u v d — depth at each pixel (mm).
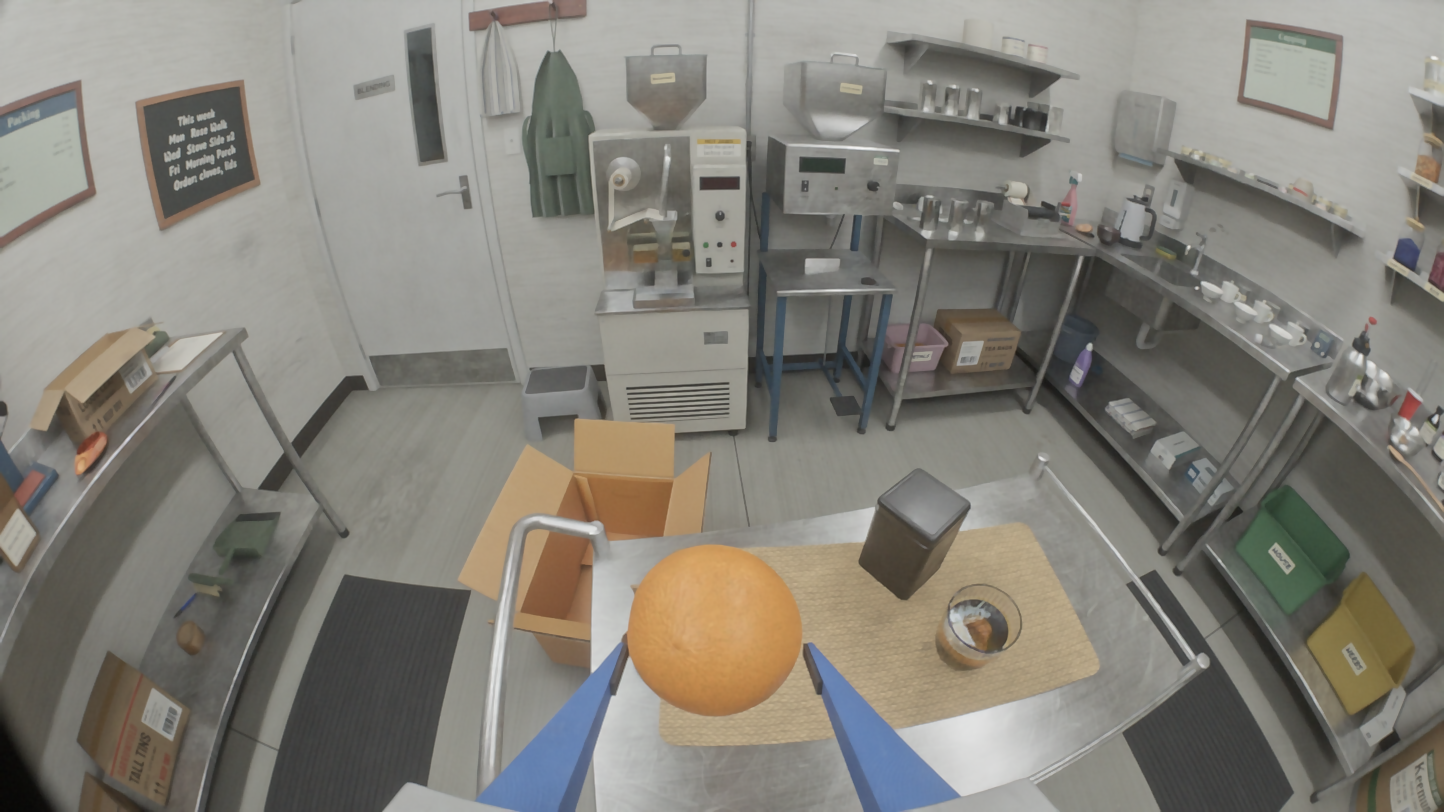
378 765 709
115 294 637
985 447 1953
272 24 1113
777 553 589
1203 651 961
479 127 1612
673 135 1499
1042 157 2002
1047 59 1737
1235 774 554
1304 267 1055
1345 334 883
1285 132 1017
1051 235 1737
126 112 537
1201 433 1630
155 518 738
